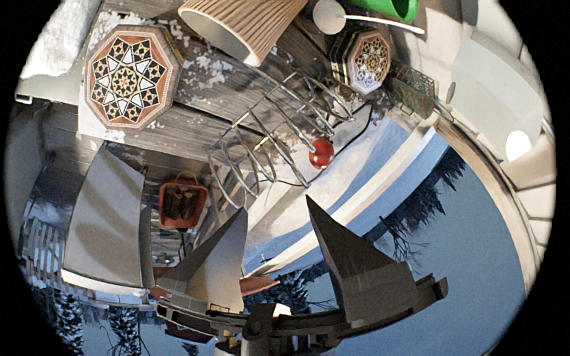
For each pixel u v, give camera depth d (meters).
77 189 0.597
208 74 0.170
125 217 0.580
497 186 0.136
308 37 0.187
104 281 0.258
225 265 0.083
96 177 0.469
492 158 0.142
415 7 0.075
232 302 0.078
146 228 0.757
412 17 0.088
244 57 0.151
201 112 0.210
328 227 0.073
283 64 0.202
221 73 0.177
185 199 1.228
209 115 0.219
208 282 0.066
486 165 0.168
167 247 1.448
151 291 0.833
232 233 0.098
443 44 0.112
